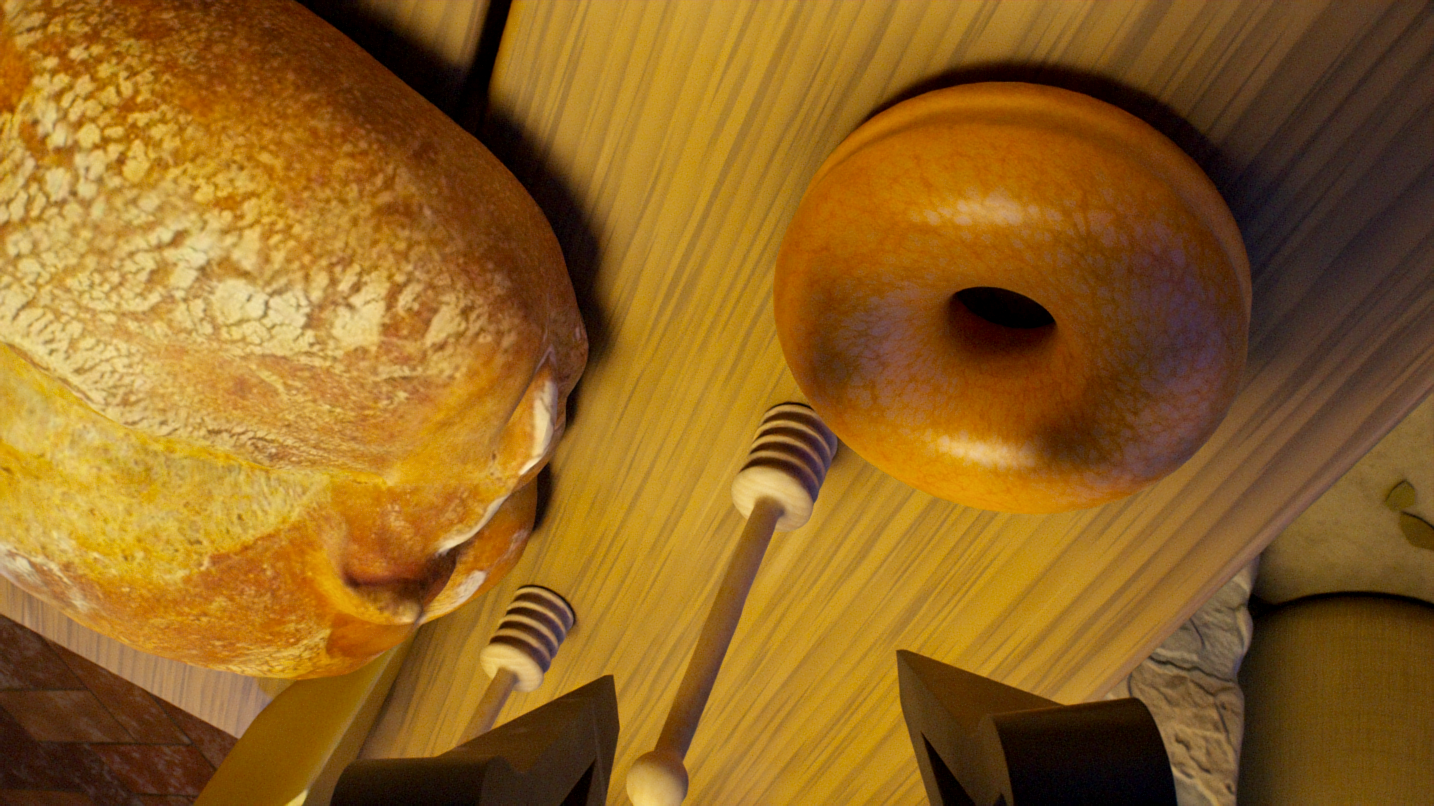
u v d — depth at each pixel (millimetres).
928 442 292
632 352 362
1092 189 249
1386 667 1240
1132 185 250
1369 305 285
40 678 2402
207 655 346
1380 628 1270
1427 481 1229
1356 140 265
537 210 328
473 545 376
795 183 313
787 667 421
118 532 308
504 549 385
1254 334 298
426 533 329
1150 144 260
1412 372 291
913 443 293
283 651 342
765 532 331
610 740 244
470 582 383
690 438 375
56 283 285
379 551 323
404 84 318
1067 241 251
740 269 334
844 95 296
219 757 2359
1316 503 1283
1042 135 254
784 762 452
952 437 291
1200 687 1124
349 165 291
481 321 300
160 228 283
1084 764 172
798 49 293
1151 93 273
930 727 221
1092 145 253
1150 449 274
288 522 313
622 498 399
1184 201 254
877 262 267
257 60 294
